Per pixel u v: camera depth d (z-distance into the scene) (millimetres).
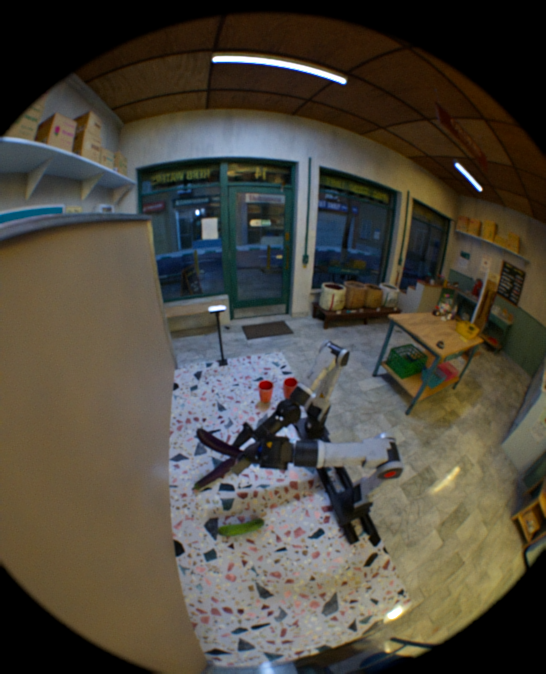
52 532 98
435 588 384
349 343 2970
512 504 579
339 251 11943
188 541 509
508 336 2568
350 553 468
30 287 172
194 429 941
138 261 725
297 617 269
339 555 469
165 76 494
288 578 411
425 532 845
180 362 2542
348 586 354
